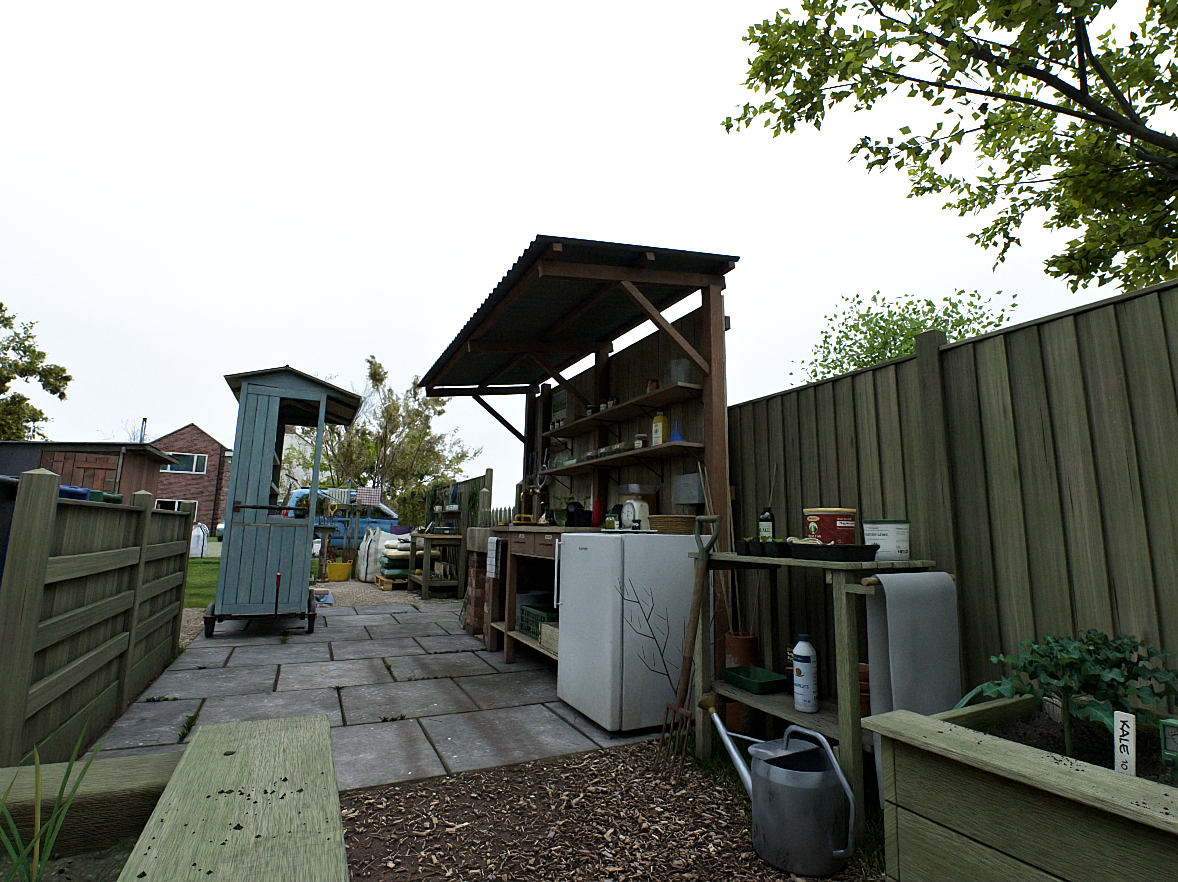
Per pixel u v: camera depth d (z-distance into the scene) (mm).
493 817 1668
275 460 5157
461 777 1946
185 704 2582
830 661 2229
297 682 3029
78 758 1958
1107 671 1085
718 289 2886
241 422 4268
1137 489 1419
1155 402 1403
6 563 1480
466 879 1359
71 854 480
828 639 2249
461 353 3827
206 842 401
